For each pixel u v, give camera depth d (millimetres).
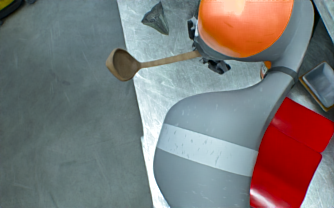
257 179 637
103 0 2354
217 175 383
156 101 1053
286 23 412
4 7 2423
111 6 2323
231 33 406
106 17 2302
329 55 987
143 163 1921
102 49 2225
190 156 388
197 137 389
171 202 410
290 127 717
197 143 388
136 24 1160
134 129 1998
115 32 2248
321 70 945
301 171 668
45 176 2018
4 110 2231
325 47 998
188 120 399
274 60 468
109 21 2286
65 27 2346
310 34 427
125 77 745
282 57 452
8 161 2102
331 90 930
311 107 950
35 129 2135
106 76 2154
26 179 2037
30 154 2086
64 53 2277
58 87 2200
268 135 717
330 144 907
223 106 397
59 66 2252
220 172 384
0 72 2341
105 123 2049
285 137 712
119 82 2121
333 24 468
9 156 2112
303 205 873
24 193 2010
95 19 2315
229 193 387
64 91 2181
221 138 385
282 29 412
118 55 741
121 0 1206
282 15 403
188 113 403
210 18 408
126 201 1871
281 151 696
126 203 1868
